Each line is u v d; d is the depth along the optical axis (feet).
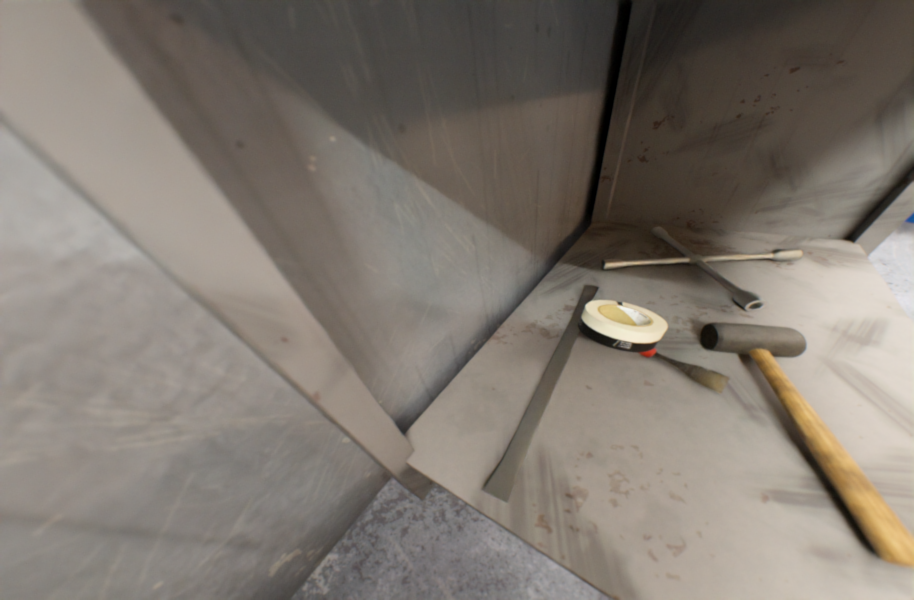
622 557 0.961
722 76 2.203
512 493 1.148
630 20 2.162
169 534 0.812
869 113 1.984
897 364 1.434
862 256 2.207
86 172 0.361
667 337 1.738
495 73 1.293
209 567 0.946
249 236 0.524
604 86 2.510
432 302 1.478
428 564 1.386
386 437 1.103
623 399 1.433
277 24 0.644
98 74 0.345
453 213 1.378
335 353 0.771
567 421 1.370
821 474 1.093
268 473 1.012
